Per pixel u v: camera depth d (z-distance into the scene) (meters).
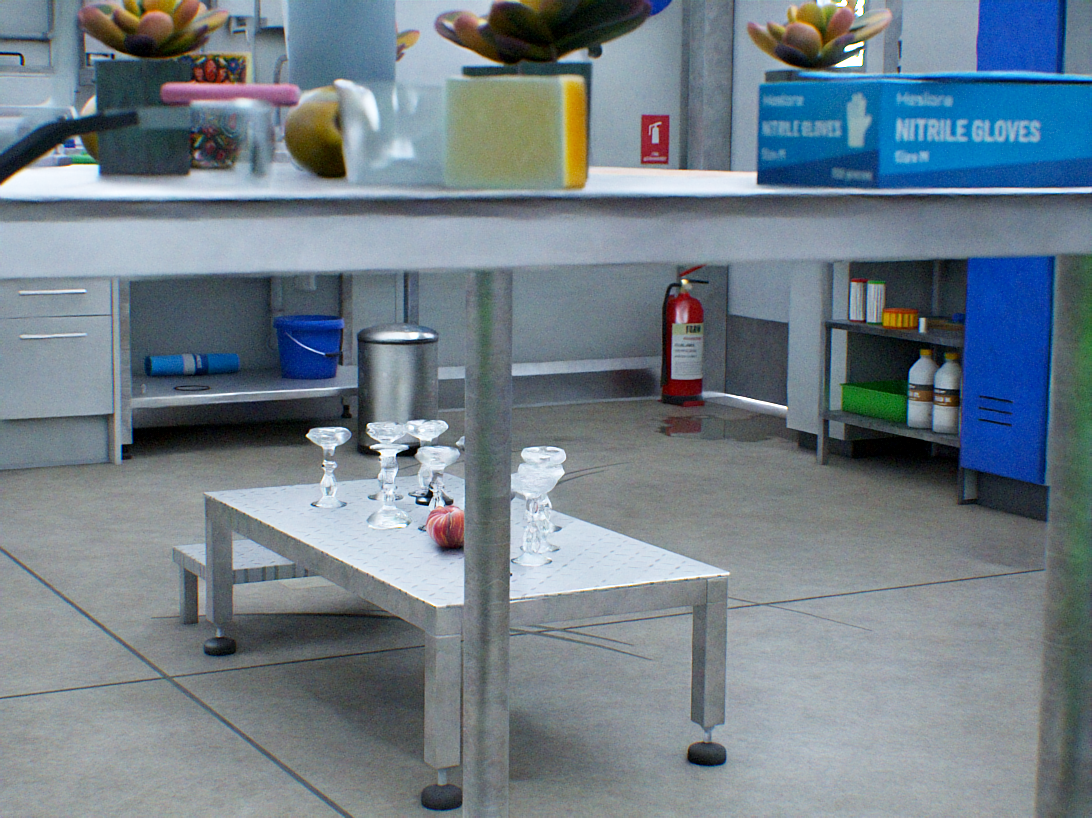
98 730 3.231
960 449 5.284
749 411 7.075
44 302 5.643
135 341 6.484
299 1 1.463
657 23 7.272
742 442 6.354
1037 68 4.945
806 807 2.895
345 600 4.149
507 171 1.120
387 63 1.477
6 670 3.584
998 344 5.124
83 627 3.900
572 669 3.630
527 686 3.515
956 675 3.617
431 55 1.770
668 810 2.876
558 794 2.941
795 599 4.196
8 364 5.615
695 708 3.094
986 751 3.169
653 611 4.080
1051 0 4.890
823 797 2.940
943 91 1.201
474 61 1.777
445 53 1.771
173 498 5.282
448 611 2.839
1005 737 3.244
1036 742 3.219
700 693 3.079
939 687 3.536
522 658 3.703
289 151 1.343
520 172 1.116
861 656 3.743
